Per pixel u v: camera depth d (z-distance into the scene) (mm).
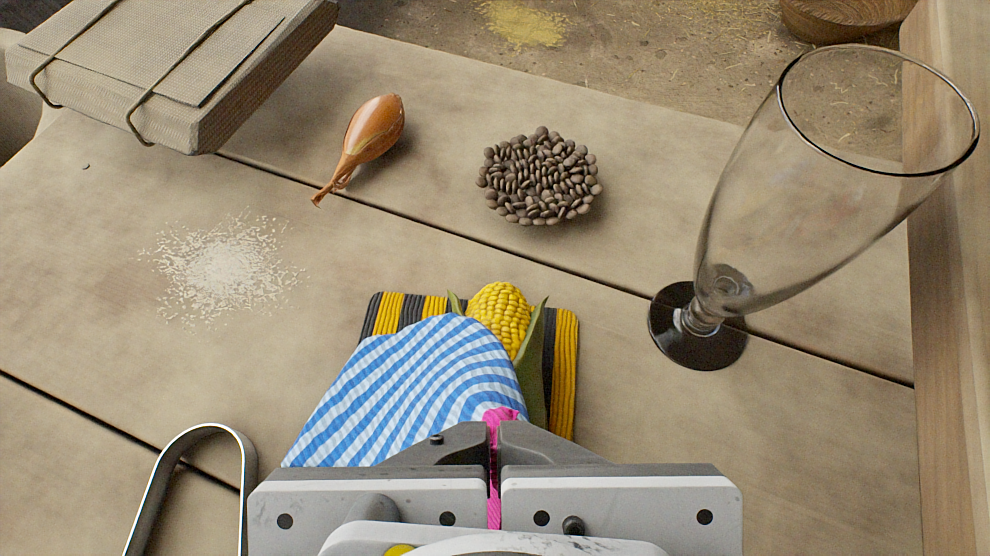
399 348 280
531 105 418
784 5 1256
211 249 362
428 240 359
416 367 253
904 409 290
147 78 346
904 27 275
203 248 363
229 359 321
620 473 96
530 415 244
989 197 194
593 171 359
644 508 91
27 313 343
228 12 374
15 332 337
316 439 263
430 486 92
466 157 394
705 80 1265
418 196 378
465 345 240
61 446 300
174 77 346
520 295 286
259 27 368
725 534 91
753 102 1222
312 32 392
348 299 339
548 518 91
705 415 293
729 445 285
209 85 340
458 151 397
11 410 311
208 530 275
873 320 317
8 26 1485
